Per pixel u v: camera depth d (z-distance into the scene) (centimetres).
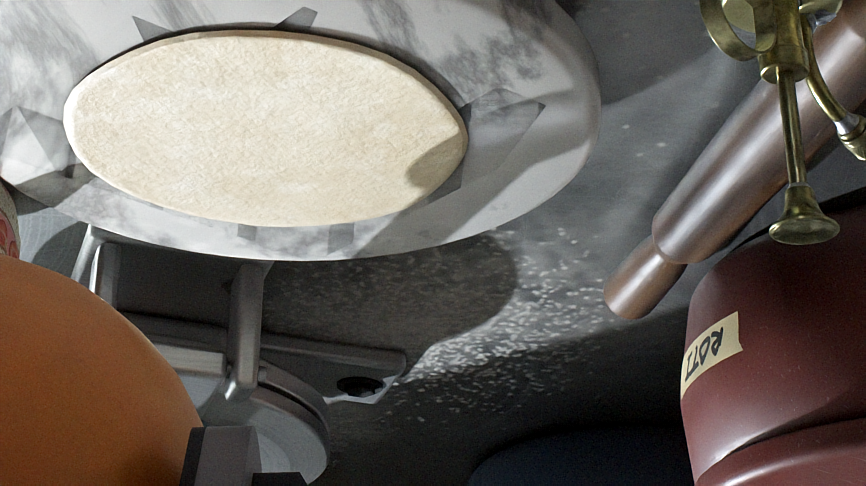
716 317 83.2
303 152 71.7
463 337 97.3
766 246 81.9
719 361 81.6
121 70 67.6
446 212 75.8
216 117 70.0
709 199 75.3
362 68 65.9
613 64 72.4
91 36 66.4
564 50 64.8
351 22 63.9
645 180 80.5
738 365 80.4
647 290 84.1
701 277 88.3
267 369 91.1
